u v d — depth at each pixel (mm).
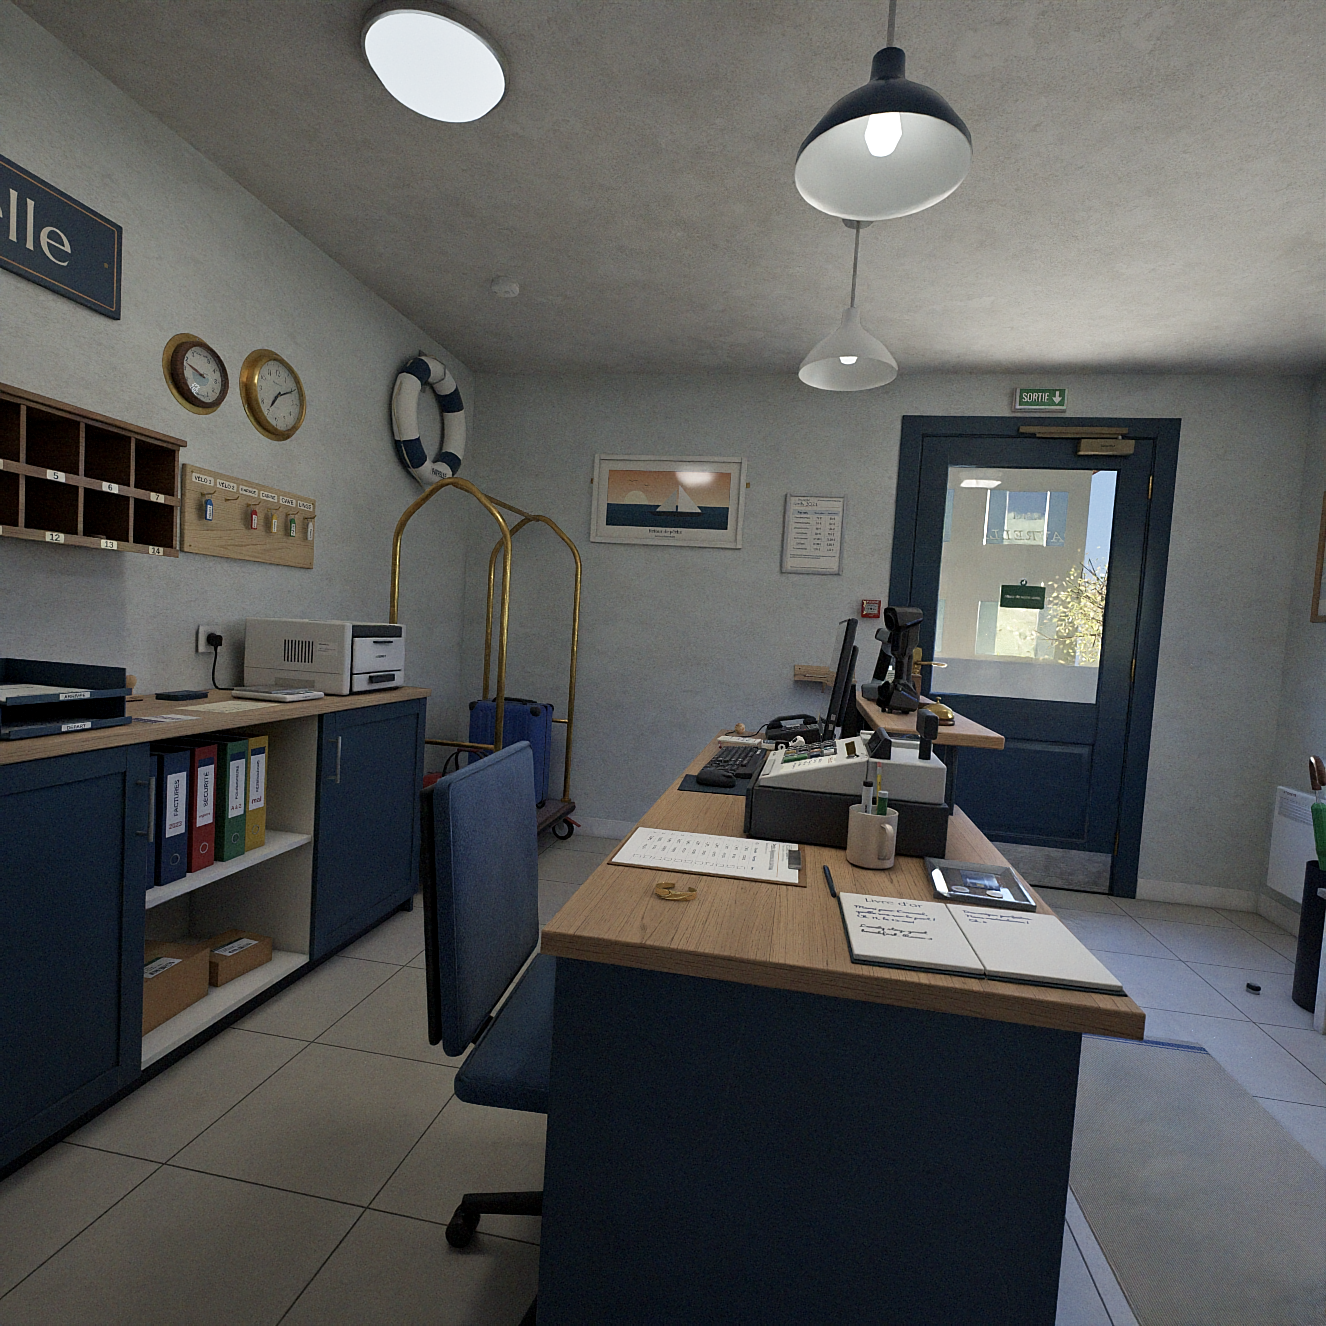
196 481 2190
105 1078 1541
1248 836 3373
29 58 1678
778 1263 875
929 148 1315
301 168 2189
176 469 1948
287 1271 1253
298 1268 1260
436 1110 1683
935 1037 833
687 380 3742
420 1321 1180
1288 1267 1387
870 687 2330
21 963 1361
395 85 1716
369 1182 1459
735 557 3734
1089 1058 2061
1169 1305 1289
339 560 2913
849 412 3608
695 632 3786
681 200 2231
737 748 2291
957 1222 836
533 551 3922
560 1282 925
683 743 3820
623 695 3867
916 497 3560
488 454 3945
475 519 3972
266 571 2525
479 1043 1184
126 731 1516
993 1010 816
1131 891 3458
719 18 1559
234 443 2347
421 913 2779
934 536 3562
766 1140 872
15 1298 1176
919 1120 839
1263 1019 2362
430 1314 1193
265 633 2346
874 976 839
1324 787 3009
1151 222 2192
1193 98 1699
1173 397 3355
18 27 1652
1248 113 1734
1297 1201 1560
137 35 1709
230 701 2051
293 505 2606
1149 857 3450
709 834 1366
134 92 1903
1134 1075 1991
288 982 2184
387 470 3195
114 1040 1563
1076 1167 1621
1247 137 1814
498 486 3942
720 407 3718
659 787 3852
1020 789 3543
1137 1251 1402
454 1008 1099
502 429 3925
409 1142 1576
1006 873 1251
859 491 3615
